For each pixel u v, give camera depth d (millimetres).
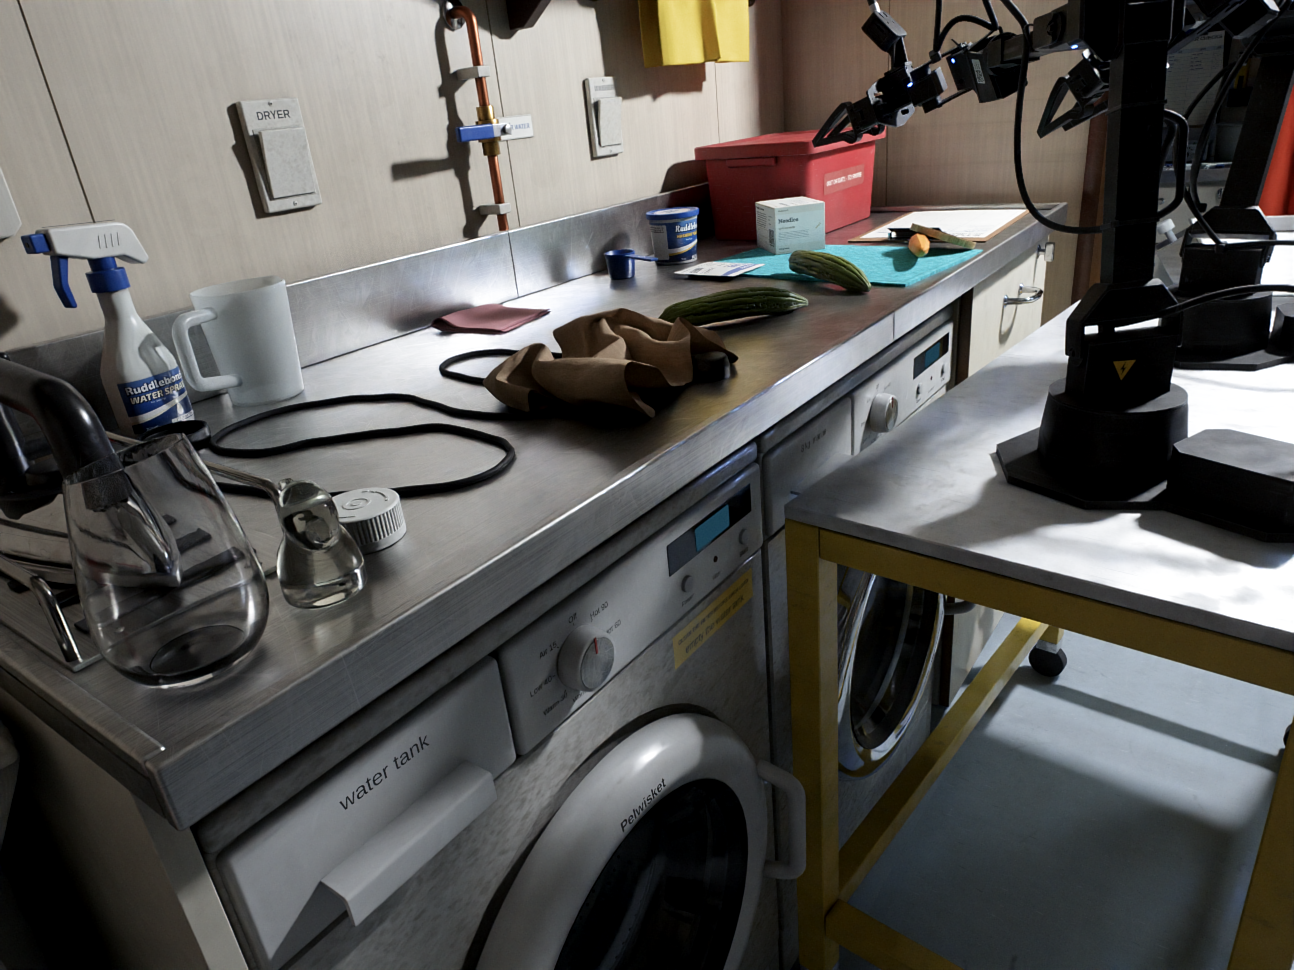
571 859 670
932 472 921
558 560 570
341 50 1047
